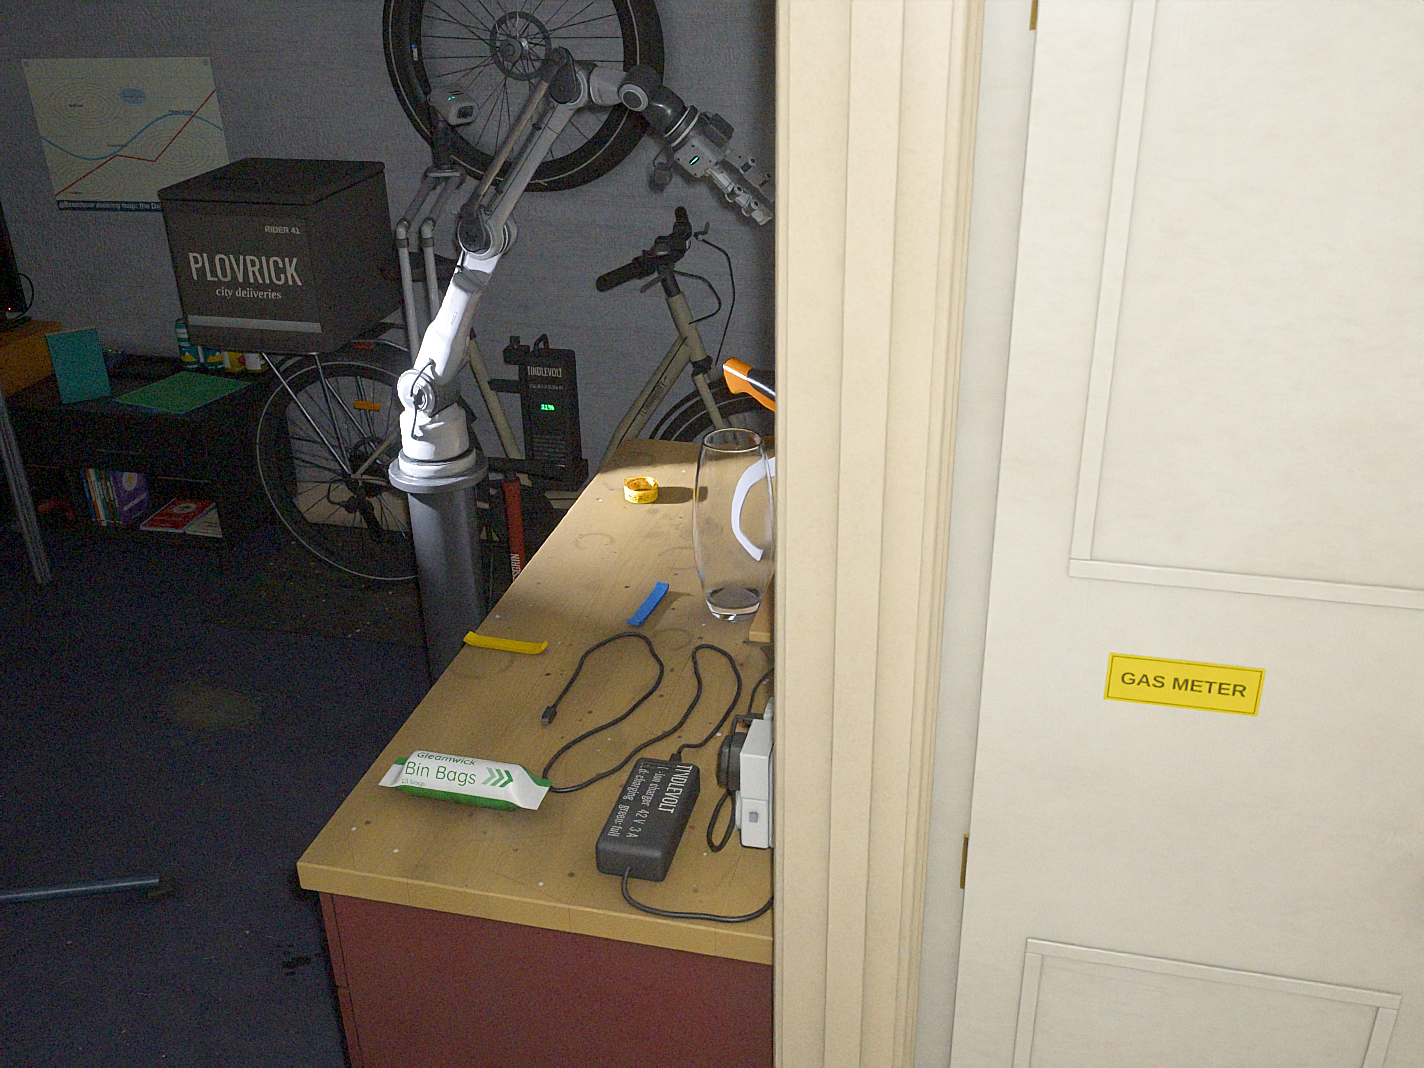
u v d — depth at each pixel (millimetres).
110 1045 2342
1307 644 1055
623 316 3658
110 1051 2330
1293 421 982
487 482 3502
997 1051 1316
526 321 3733
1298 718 1085
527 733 1638
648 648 1809
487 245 2054
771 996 1367
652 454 2399
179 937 2575
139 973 2493
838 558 979
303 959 2516
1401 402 958
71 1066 2302
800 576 1007
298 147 3667
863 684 1022
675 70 3338
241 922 2609
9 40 3732
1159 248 952
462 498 2311
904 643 1011
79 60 3707
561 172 3360
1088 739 1139
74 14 3652
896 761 1060
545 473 2988
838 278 901
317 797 2955
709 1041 1416
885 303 888
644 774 1491
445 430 2246
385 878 1410
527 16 3263
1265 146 907
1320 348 955
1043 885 1216
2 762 3092
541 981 1437
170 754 3109
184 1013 2404
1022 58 937
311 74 3567
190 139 3732
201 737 3167
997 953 1263
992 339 1029
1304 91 887
